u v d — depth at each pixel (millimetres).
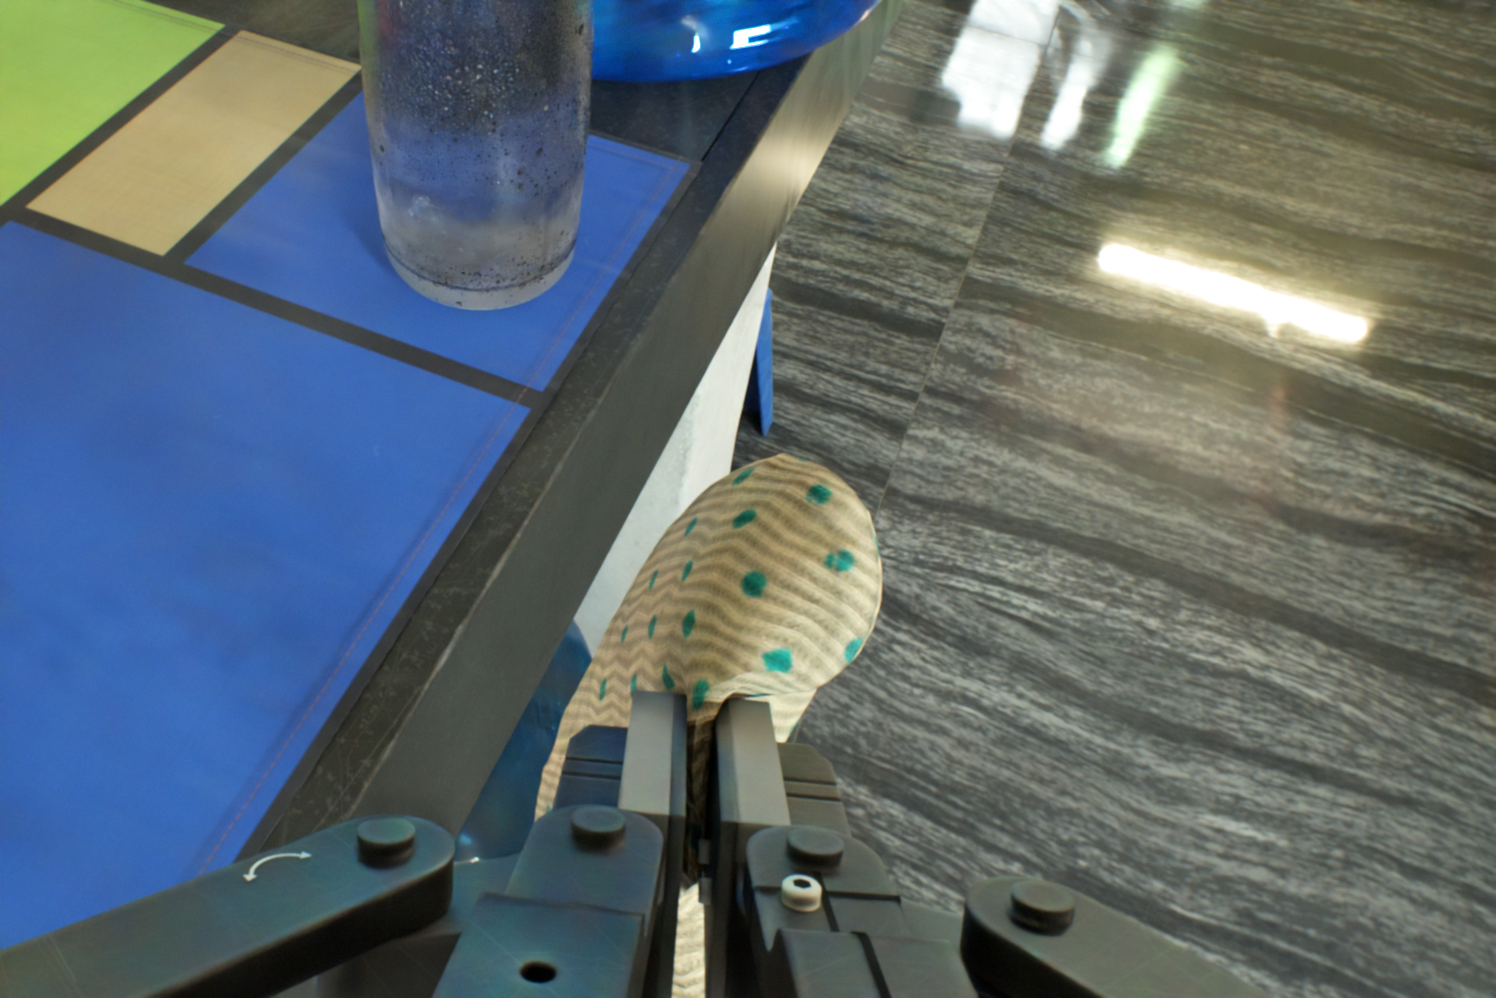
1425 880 1138
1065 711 1242
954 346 1590
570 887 101
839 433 1482
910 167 1843
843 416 1501
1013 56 2061
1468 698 1269
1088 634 1305
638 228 427
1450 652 1306
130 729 295
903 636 1294
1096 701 1251
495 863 115
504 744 412
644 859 106
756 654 142
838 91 615
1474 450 1502
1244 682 1272
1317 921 1108
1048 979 93
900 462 1455
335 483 347
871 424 1493
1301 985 1070
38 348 377
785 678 143
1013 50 2074
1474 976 1085
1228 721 1241
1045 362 1576
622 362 385
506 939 84
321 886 99
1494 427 1530
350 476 348
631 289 407
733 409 889
